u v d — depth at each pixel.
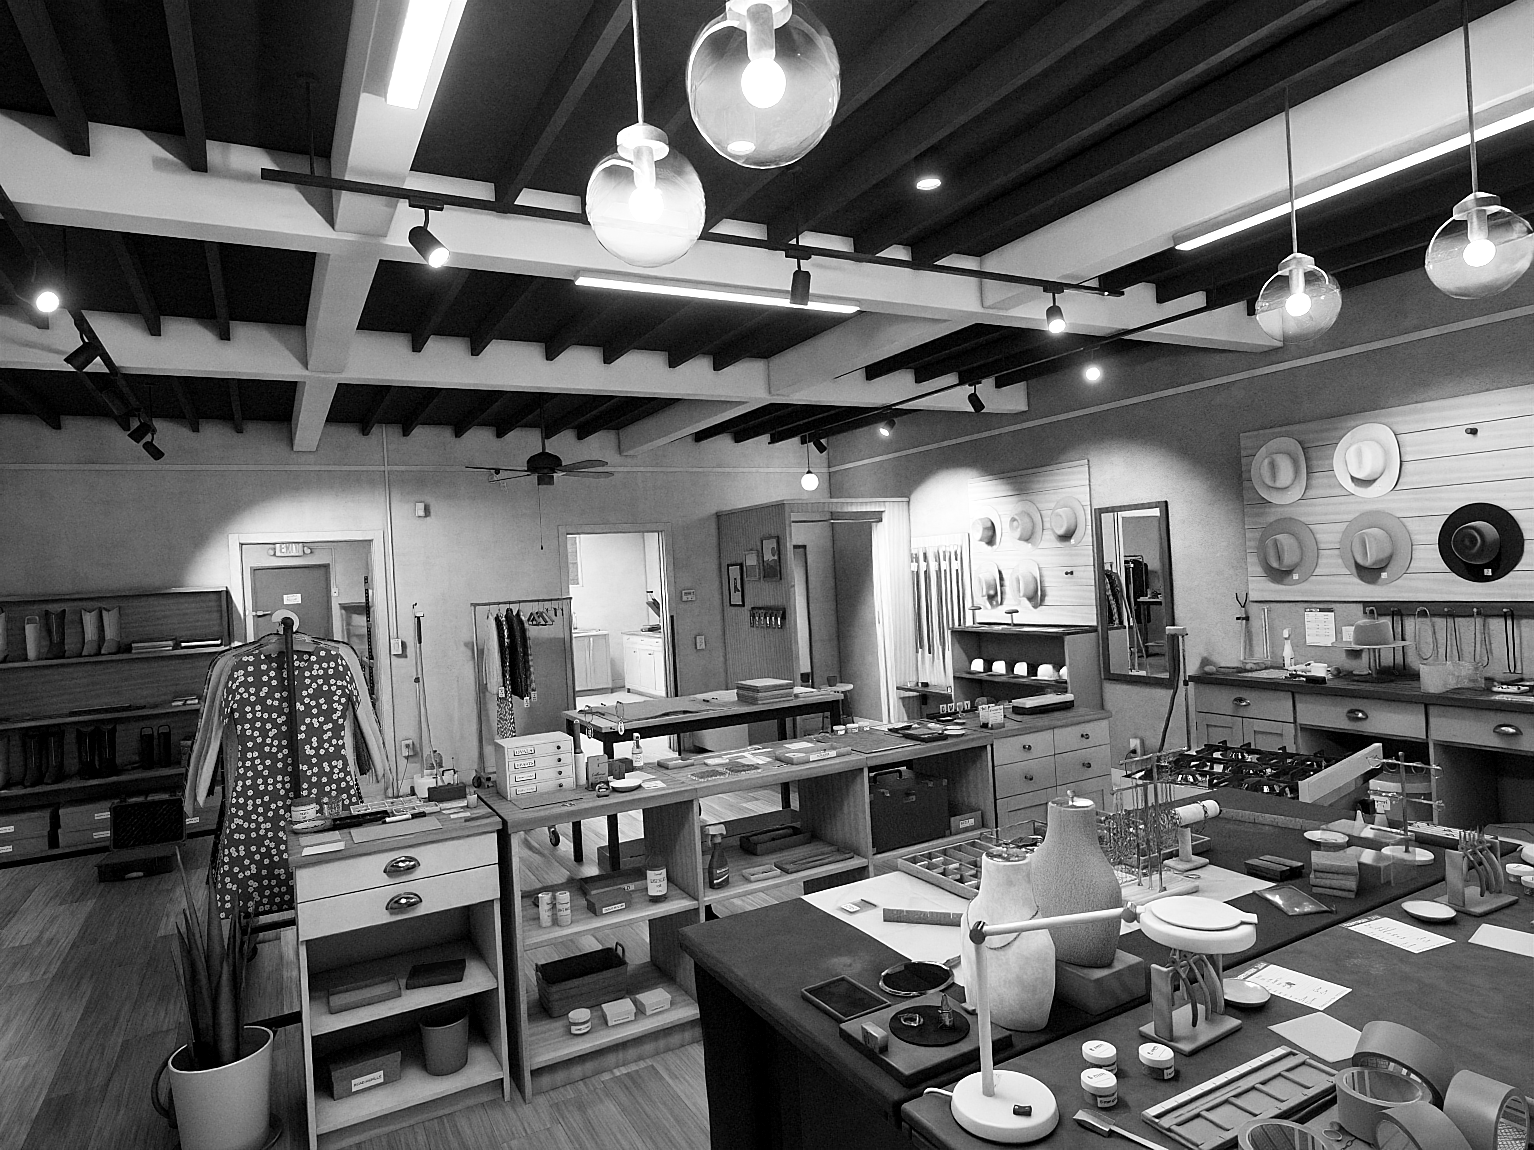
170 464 6.692
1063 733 4.102
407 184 2.960
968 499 7.609
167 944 4.429
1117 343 5.839
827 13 2.253
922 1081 1.308
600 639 13.129
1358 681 4.587
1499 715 3.885
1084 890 1.511
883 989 1.590
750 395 5.817
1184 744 5.917
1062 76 2.613
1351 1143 1.115
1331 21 2.390
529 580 7.930
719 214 3.221
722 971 1.744
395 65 1.890
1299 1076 1.261
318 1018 2.739
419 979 2.963
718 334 4.938
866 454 8.853
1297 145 2.867
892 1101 1.272
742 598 8.398
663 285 3.426
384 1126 2.778
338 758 3.441
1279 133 2.914
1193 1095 1.221
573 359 5.266
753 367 5.834
